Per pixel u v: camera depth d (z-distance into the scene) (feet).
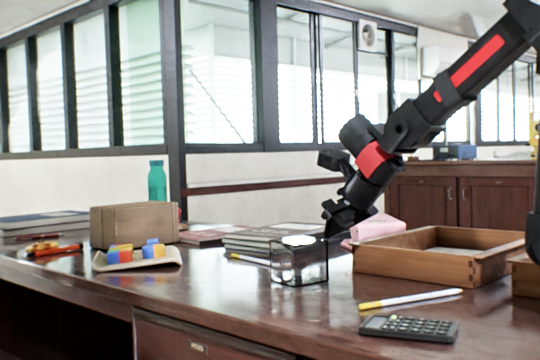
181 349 3.218
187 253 4.662
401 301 2.939
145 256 4.141
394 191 15.846
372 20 20.182
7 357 5.301
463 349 2.246
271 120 16.680
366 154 3.091
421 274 3.418
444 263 3.313
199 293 3.288
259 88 16.498
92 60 18.540
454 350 2.238
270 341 2.601
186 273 3.863
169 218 5.199
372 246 3.647
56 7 18.262
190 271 3.926
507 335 2.399
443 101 2.815
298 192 17.581
